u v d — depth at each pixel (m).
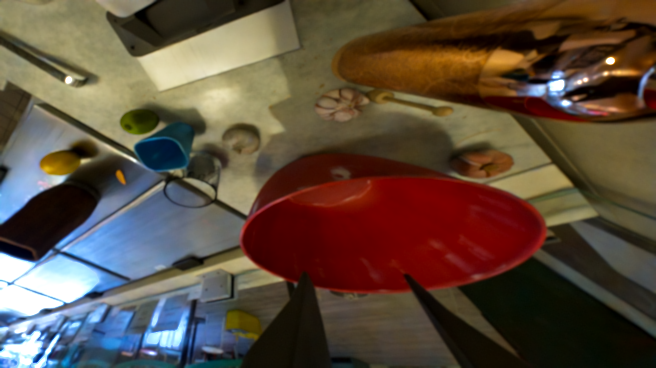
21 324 1.534
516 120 0.290
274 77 0.274
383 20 0.224
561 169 0.319
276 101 0.292
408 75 0.138
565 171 0.317
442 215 0.270
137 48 0.258
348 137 0.308
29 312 1.332
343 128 0.301
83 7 0.257
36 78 0.324
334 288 0.294
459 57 0.104
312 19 0.232
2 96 1.411
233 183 0.396
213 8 0.129
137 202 0.488
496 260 0.225
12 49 0.283
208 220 0.499
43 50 0.296
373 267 0.305
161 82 0.289
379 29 0.229
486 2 0.180
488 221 0.224
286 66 0.264
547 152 0.306
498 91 0.092
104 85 0.314
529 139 0.274
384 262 0.304
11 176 0.506
